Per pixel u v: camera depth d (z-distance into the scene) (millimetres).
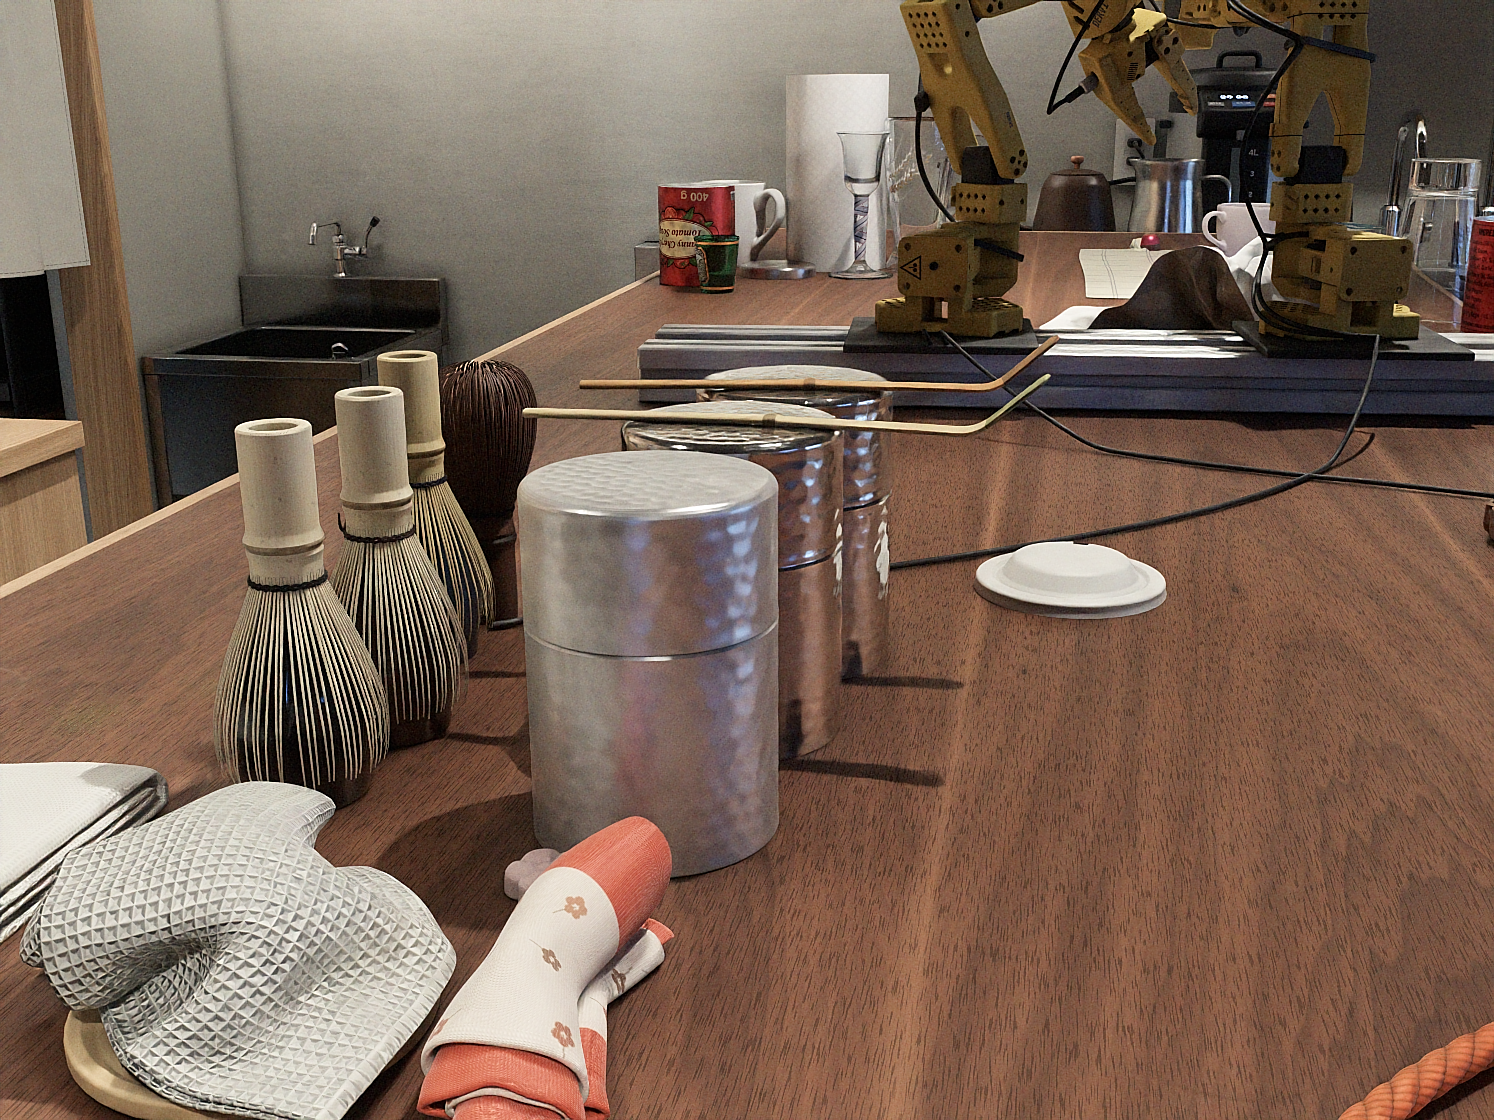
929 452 996
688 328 1230
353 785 515
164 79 3030
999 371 1113
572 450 1007
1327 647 653
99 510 3041
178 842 385
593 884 390
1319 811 508
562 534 444
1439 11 2807
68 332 2945
